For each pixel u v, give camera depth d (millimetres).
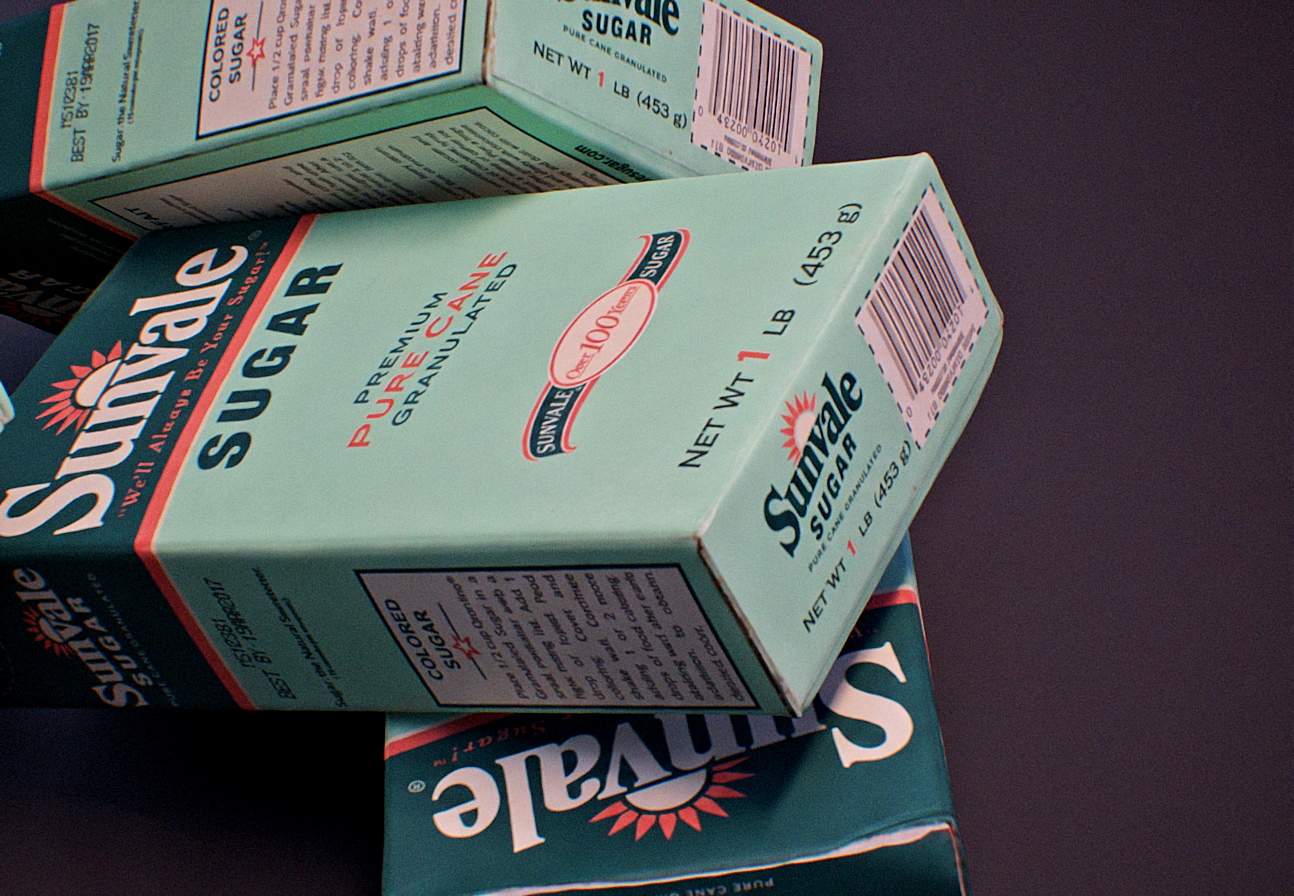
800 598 582
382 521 602
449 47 647
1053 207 812
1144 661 680
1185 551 705
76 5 718
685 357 595
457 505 595
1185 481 723
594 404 596
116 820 687
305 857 670
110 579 640
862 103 861
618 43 666
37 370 695
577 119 657
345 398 632
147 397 668
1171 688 673
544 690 606
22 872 679
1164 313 772
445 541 592
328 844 672
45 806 694
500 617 597
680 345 599
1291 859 631
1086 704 673
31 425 680
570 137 658
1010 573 708
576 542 577
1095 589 700
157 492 640
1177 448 732
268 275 683
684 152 678
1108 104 844
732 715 619
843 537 591
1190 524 712
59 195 711
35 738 711
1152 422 741
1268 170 811
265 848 674
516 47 646
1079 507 721
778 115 701
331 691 633
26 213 722
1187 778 652
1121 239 797
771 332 593
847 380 593
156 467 646
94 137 703
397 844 609
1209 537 707
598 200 651
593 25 662
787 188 625
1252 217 796
